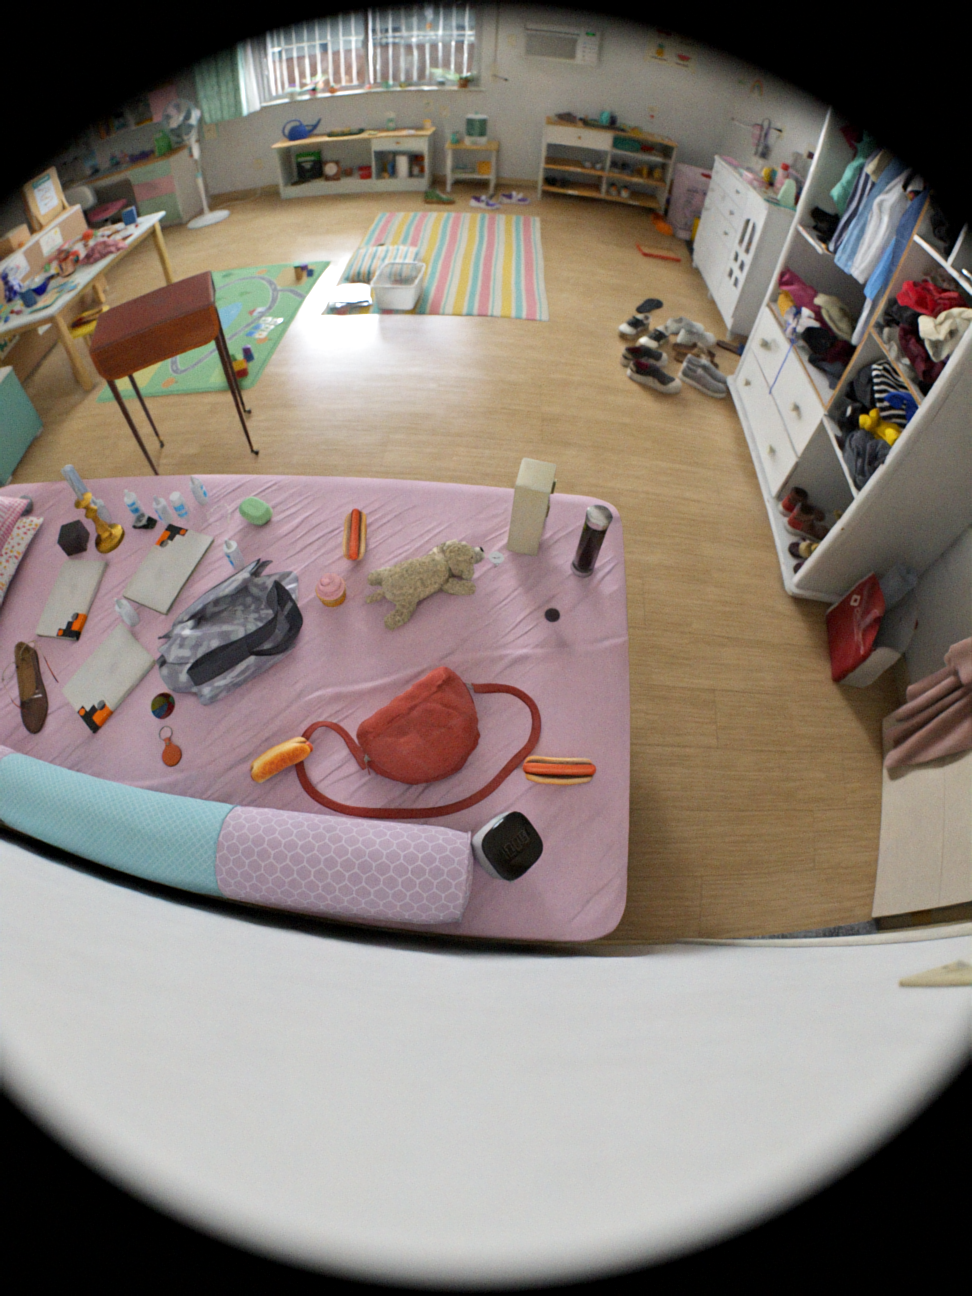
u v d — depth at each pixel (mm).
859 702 1696
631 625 1797
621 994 418
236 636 1061
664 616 1816
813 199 1390
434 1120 124
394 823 883
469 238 3038
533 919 898
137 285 2912
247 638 1036
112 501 1281
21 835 1309
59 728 1006
